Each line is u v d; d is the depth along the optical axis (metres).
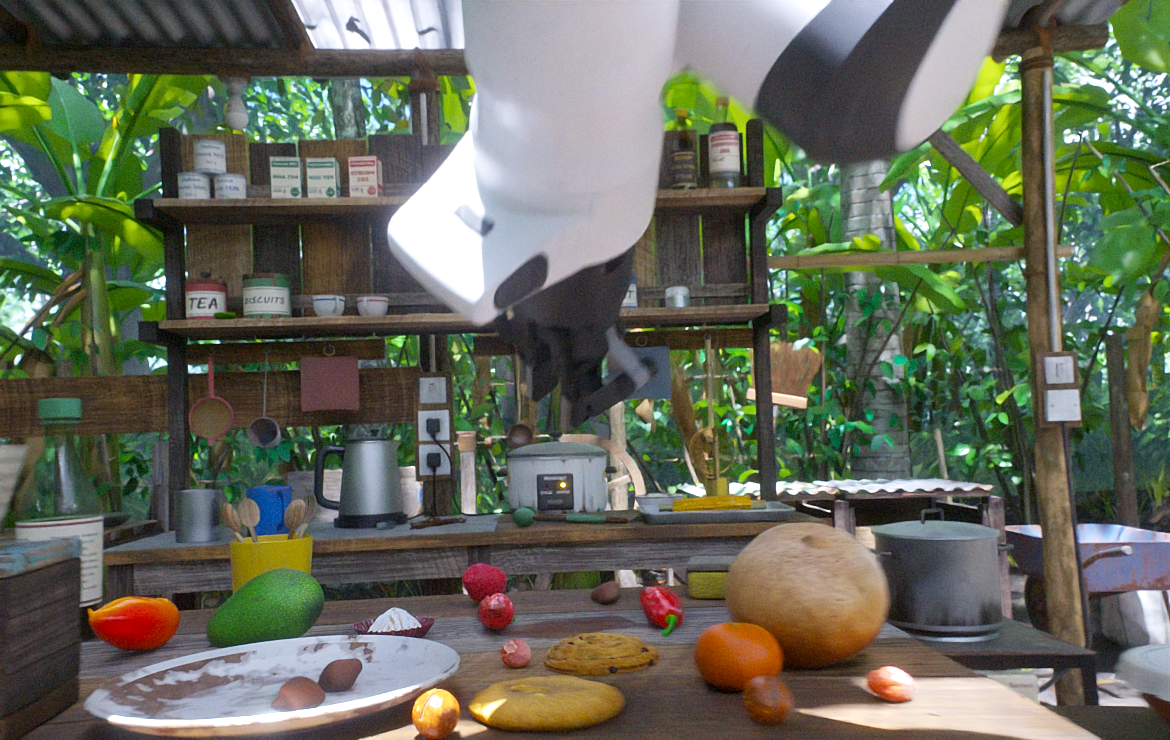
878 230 5.953
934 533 2.519
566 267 0.479
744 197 2.694
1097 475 7.321
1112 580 4.241
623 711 0.605
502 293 0.460
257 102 13.154
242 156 2.852
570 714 0.570
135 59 2.933
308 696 0.612
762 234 2.857
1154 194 4.616
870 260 3.069
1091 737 0.552
